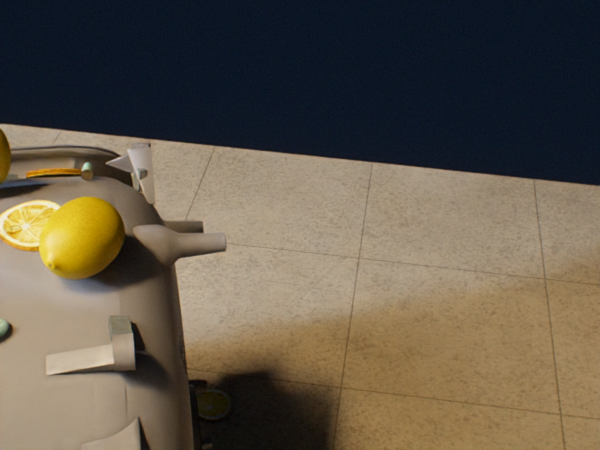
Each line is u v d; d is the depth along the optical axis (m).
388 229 1.689
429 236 1.678
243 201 1.740
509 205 1.767
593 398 1.377
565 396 1.378
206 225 1.676
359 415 1.331
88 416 0.672
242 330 1.461
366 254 1.628
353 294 1.541
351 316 1.498
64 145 0.934
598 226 1.725
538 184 1.828
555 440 1.310
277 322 1.479
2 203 0.787
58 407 0.670
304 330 1.467
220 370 1.390
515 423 1.332
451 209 1.748
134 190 0.871
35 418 0.666
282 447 1.279
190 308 1.497
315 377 1.387
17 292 0.708
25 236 0.743
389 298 1.537
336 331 1.469
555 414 1.349
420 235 1.679
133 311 0.719
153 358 0.709
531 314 1.521
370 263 1.609
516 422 1.333
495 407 1.355
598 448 1.301
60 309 0.704
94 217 0.698
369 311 1.510
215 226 1.674
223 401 1.336
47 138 1.886
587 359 1.442
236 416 1.320
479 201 1.773
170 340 0.734
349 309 1.511
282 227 1.681
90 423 0.671
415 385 1.383
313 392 1.363
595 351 1.457
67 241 0.684
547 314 1.522
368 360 1.420
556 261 1.635
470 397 1.368
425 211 1.739
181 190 1.760
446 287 1.566
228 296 1.524
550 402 1.367
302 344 1.442
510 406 1.357
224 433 1.294
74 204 0.704
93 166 0.960
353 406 1.344
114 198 0.815
